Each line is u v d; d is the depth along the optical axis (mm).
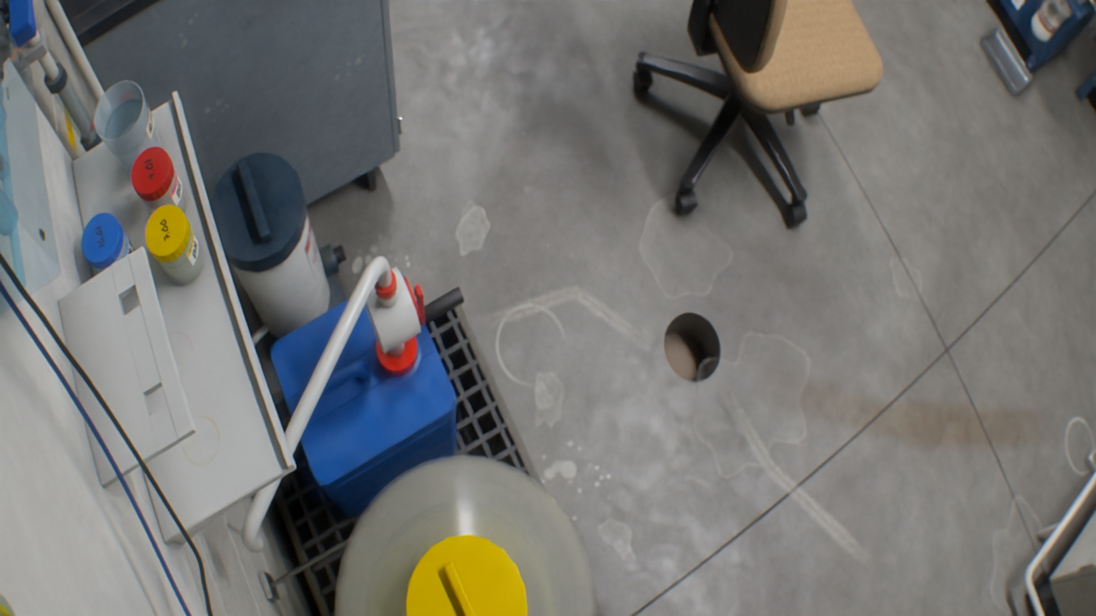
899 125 2266
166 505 525
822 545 1814
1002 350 2053
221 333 704
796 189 2017
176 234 662
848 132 2226
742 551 1792
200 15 1178
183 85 1279
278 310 1574
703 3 1631
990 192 2238
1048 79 2475
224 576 964
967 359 2028
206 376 689
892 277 2082
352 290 1894
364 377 1289
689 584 1754
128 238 688
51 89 769
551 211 2023
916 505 1870
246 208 1384
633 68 2199
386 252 1936
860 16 2398
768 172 2140
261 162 1418
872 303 2047
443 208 1991
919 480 1893
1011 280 2139
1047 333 2096
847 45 1719
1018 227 2211
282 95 1476
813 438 1903
